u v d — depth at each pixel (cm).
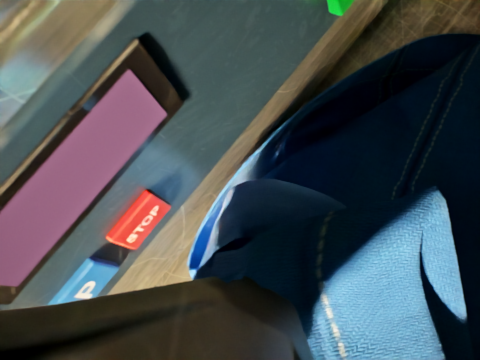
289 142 22.0
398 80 20.5
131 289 17.7
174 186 15.1
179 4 10.1
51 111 9.0
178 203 16.1
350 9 18.5
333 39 19.0
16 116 8.5
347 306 6.8
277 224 7.5
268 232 6.3
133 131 11.3
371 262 6.7
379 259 6.7
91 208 11.8
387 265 6.8
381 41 23.1
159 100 11.4
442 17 22.6
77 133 9.7
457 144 17.5
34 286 12.1
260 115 17.7
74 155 10.1
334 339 6.8
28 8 7.7
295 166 19.6
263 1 12.7
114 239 13.4
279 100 18.3
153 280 19.0
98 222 12.7
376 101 21.1
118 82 9.8
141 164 12.7
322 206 9.2
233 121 15.7
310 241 6.4
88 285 13.7
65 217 11.1
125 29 9.2
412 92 18.6
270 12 13.3
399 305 6.9
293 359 5.1
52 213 10.7
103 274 14.2
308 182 19.3
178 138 13.4
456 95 17.8
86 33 8.8
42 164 9.5
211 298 5.1
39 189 9.8
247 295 5.8
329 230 6.4
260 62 14.7
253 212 7.5
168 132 12.8
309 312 6.8
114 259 14.8
